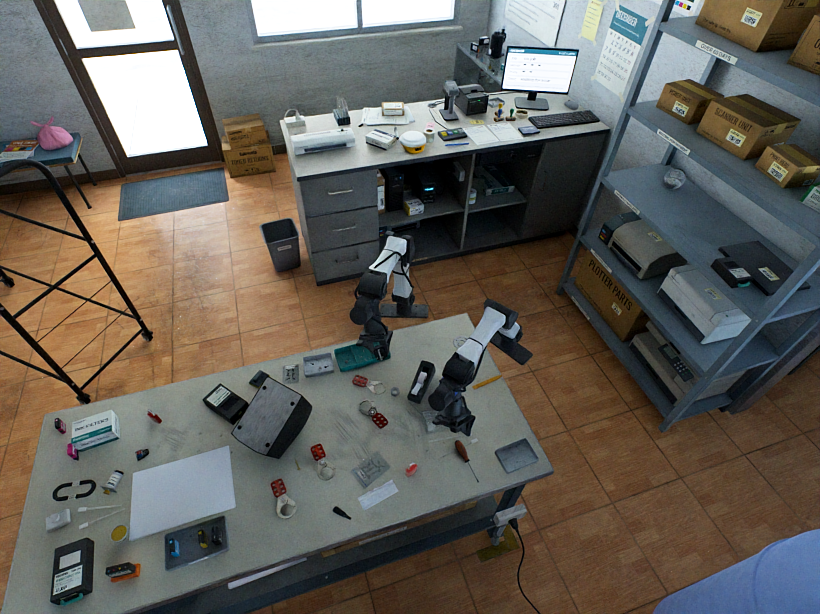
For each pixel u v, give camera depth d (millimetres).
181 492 1429
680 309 2297
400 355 1804
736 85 2133
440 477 1481
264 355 2774
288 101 4033
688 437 2456
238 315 2984
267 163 4053
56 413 1609
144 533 1347
